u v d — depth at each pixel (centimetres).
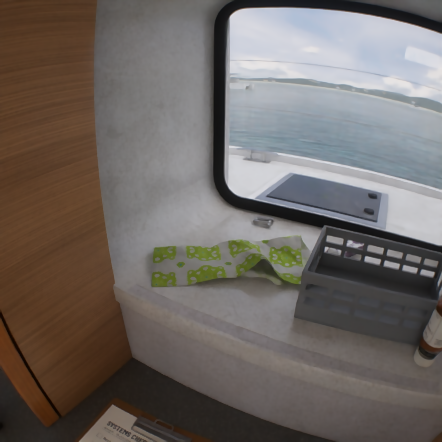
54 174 36.3
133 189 57.4
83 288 45.0
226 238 66.7
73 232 41.3
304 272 41.3
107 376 53.2
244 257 55.9
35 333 37.5
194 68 63.2
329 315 41.9
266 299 48.9
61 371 42.6
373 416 34.8
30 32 25.6
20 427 38.0
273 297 49.3
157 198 64.1
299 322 43.9
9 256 32.4
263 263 57.2
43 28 27.0
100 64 42.4
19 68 26.7
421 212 117.5
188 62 60.9
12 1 20.7
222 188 81.2
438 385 28.9
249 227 71.3
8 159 29.6
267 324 43.8
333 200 118.4
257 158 183.8
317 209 111.1
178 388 52.9
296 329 42.6
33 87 29.5
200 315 45.6
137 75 50.1
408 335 36.8
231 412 48.2
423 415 30.0
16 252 33.3
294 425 43.6
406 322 40.8
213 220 73.9
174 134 63.7
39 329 38.1
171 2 49.1
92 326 48.0
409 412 31.2
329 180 142.4
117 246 55.6
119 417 45.3
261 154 182.5
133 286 51.4
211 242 65.1
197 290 51.0
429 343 31.1
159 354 53.6
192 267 55.1
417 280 48.2
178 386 53.4
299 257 59.2
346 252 57.9
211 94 71.4
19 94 28.1
